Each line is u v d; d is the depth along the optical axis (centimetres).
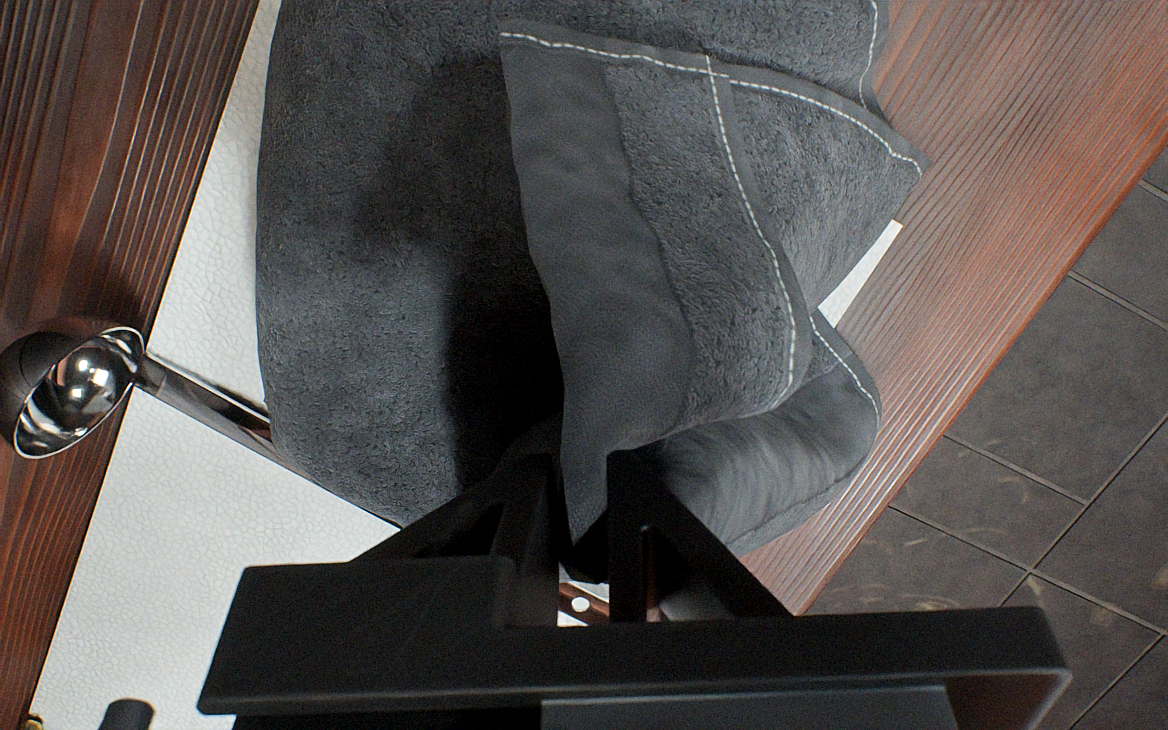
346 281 22.9
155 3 24.7
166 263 27.9
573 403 12.9
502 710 9.0
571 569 13.9
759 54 20.2
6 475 31.2
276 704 8.3
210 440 30.0
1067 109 26.0
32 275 28.0
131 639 33.7
